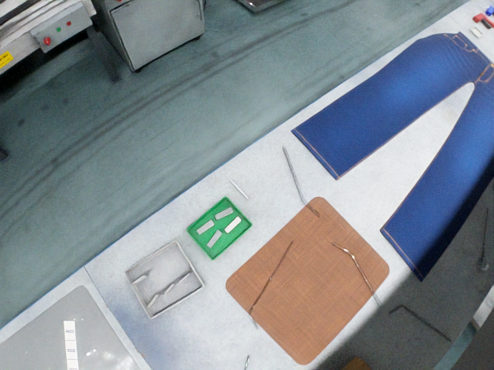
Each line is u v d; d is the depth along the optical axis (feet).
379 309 2.043
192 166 5.217
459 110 2.764
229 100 5.734
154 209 4.919
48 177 5.036
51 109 5.573
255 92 5.826
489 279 2.122
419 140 2.587
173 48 5.856
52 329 1.880
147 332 1.936
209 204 2.294
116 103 5.645
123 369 1.822
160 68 5.987
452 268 2.159
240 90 5.831
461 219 2.306
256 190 2.348
